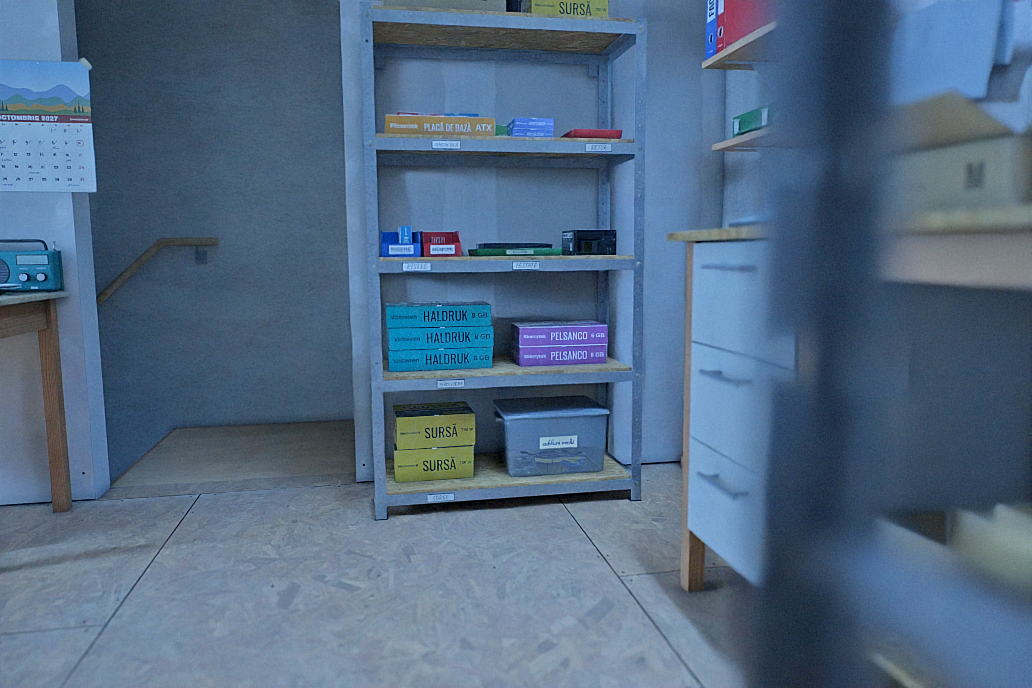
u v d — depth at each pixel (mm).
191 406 3635
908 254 1046
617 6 2708
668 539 2171
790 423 284
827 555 241
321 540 2186
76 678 1481
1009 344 1405
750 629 291
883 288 253
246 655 1561
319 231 3655
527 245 2459
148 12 3402
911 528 1371
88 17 3358
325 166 3625
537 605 1771
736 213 2768
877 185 254
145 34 3410
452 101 2635
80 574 1966
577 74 2708
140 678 1479
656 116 2783
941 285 1362
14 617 1735
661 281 2861
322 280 3684
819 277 279
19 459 2500
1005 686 168
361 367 2681
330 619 1712
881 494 257
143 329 3553
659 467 2897
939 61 1763
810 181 274
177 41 3438
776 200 272
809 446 286
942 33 1751
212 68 3480
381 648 1584
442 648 1582
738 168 2743
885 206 251
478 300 2734
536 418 2451
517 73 2667
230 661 1539
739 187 2740
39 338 2373
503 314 2758
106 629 1675
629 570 1962
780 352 279
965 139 1083
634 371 2451
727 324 1570
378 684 1452
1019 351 1411
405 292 2680
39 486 2521
